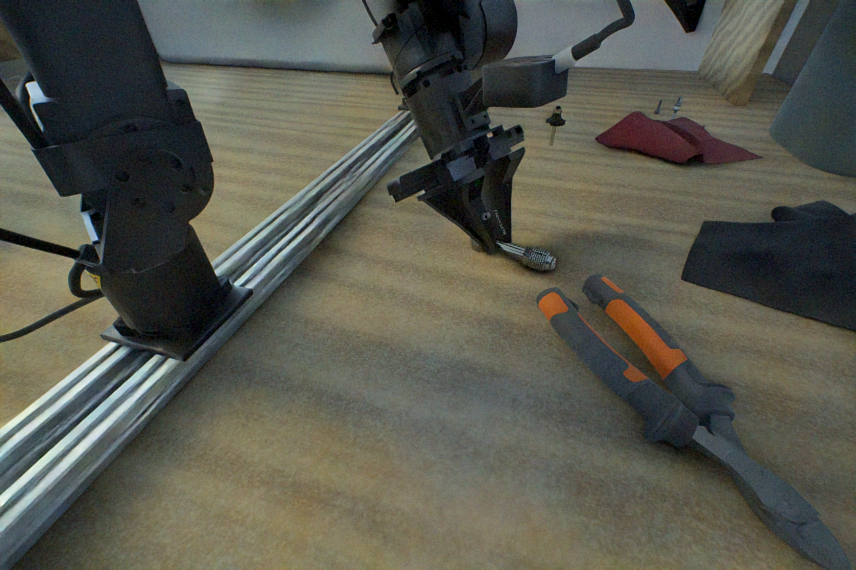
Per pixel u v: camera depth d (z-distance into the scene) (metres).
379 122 0.694
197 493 0.200
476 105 0.282
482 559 0.176
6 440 0.206
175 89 0.191
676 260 0.353
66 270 0.355
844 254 0.306
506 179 0.336
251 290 0.289
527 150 0.575
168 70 1.102
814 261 0.312
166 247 0.211
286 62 1.064
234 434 0.226
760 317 0.294
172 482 0.205
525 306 0.308
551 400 0.240
